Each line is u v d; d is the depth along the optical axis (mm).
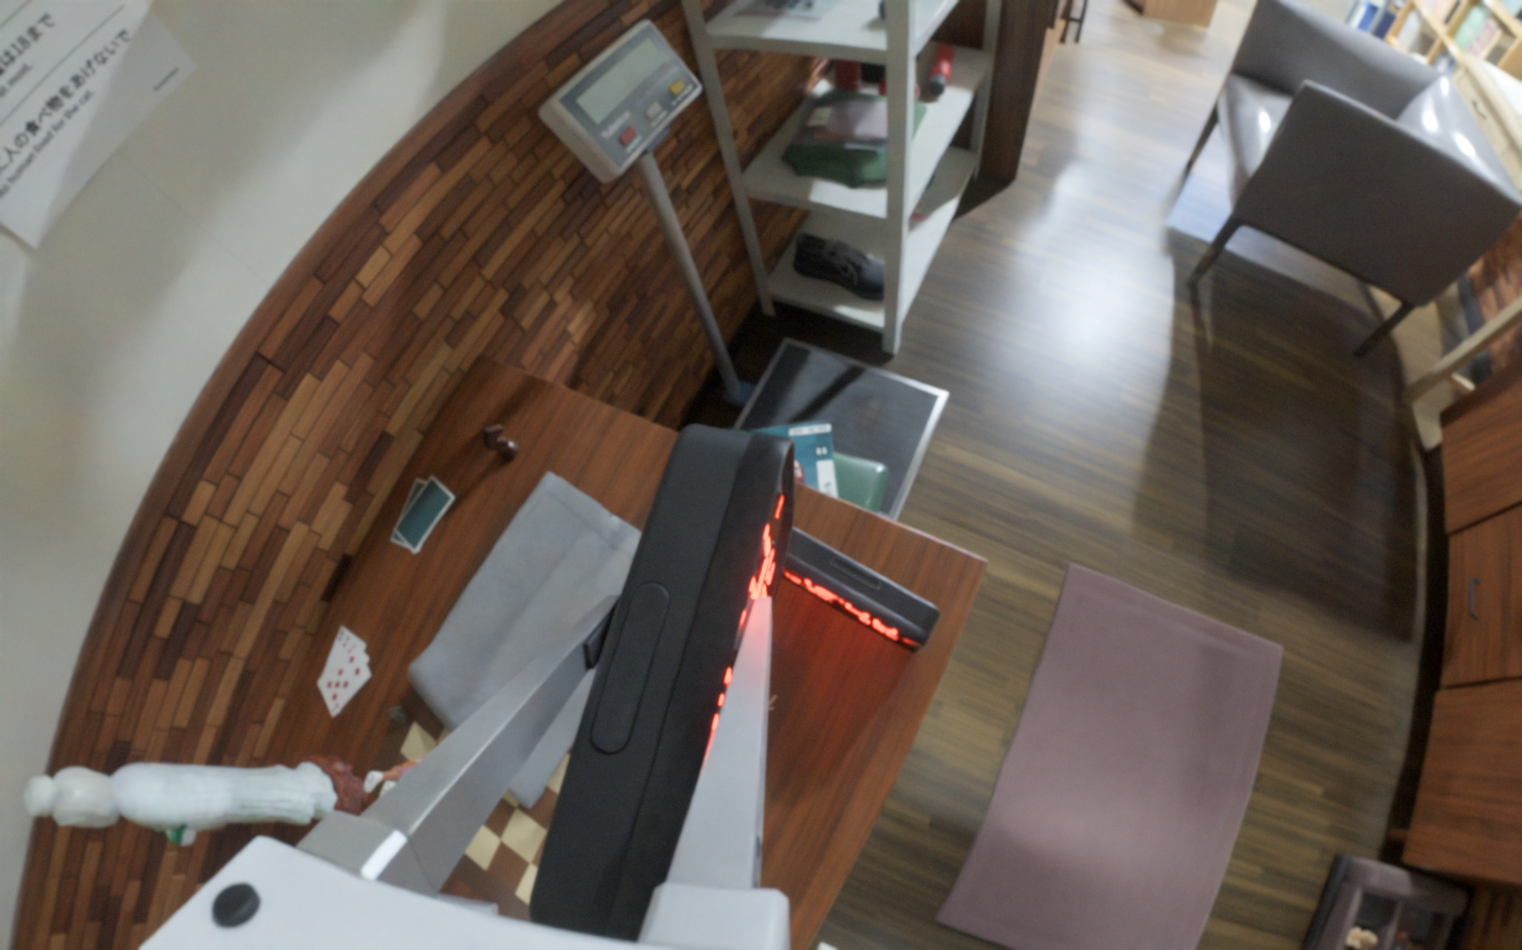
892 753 474
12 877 224
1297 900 798
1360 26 1552
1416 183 720
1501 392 770
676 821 121
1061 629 1132
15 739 247
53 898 263
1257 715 977
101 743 338
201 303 369
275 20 303
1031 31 1145
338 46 372
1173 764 981
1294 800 888
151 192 283
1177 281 1410
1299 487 1140
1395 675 918
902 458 1267
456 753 90
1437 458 1071
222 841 506
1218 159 1584
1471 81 776
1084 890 924
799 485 581
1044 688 1095
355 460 608
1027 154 1674
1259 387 1253
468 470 653
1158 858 915
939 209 1488
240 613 501
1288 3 894
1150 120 1694
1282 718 963
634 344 1080
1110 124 1701
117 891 344
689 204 1041
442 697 527
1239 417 1234
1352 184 837
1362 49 835
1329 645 991
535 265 765
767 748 492
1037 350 1389
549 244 775
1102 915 895
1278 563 1088
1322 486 1127
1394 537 1035
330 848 60
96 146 220
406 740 538
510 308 755
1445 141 717
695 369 1354
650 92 664
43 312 231
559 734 512
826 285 1434
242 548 489
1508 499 708
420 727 541
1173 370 1311
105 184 242
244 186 362
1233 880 859
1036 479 1267
